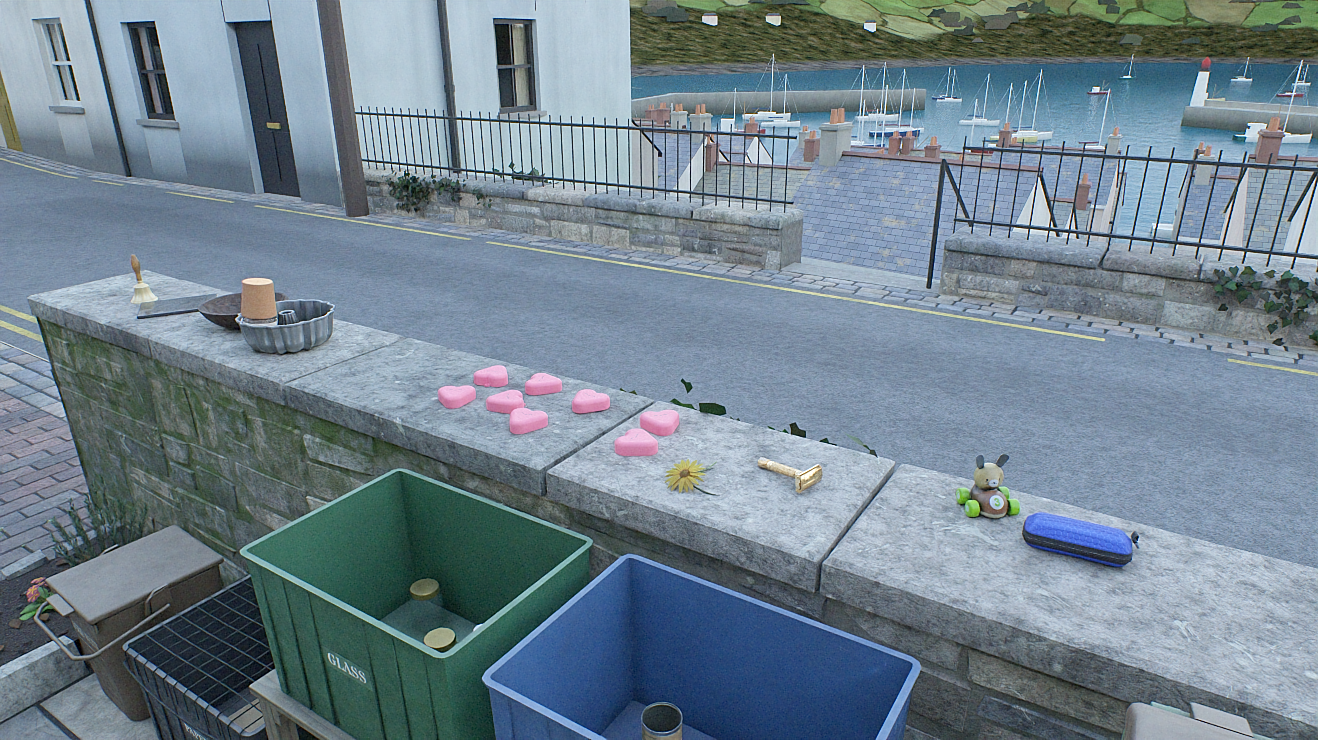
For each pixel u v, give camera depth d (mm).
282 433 2229
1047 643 1201
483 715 1411
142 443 2756
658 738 1443
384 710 1462
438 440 1833
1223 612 1234
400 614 1908
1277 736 1066
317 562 1712
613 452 1733
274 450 2285
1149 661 1140
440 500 1805
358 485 2111
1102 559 1336
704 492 1570
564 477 1650
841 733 1390
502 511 1700
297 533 1657
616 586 1520
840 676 1355
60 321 2763
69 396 2981
